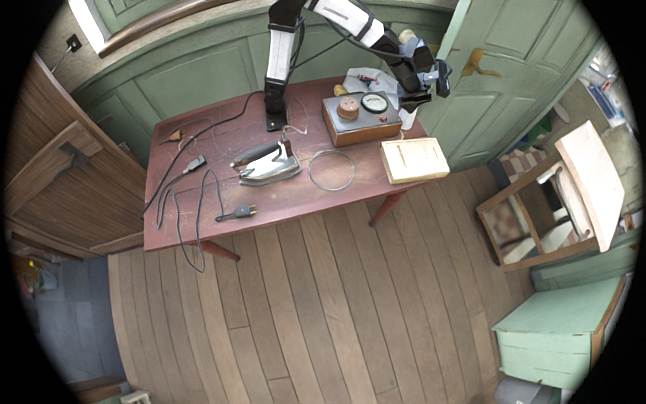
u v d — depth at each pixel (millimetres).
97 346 902
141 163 968
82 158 445
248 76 784
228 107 767
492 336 1068
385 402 940
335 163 677
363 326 1146
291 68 629
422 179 655
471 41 492
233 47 645
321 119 744
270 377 1007
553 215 872
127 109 671
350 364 1053
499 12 391
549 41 442
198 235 576
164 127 735
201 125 734
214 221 597
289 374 1024
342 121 647
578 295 666
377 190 645
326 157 684
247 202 622
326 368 1043
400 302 1199
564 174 614
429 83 533
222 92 800
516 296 1167
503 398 761
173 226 586
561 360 464
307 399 956
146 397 786
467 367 997
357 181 655
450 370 1001
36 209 470
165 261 1248
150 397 826
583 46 406
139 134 803
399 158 649
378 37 426
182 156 682
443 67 504
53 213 563
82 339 886
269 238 1342
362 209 1427
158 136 718
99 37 384
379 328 1140
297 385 993
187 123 734
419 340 1101
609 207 462
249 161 551
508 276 1232
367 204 1440
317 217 1401
